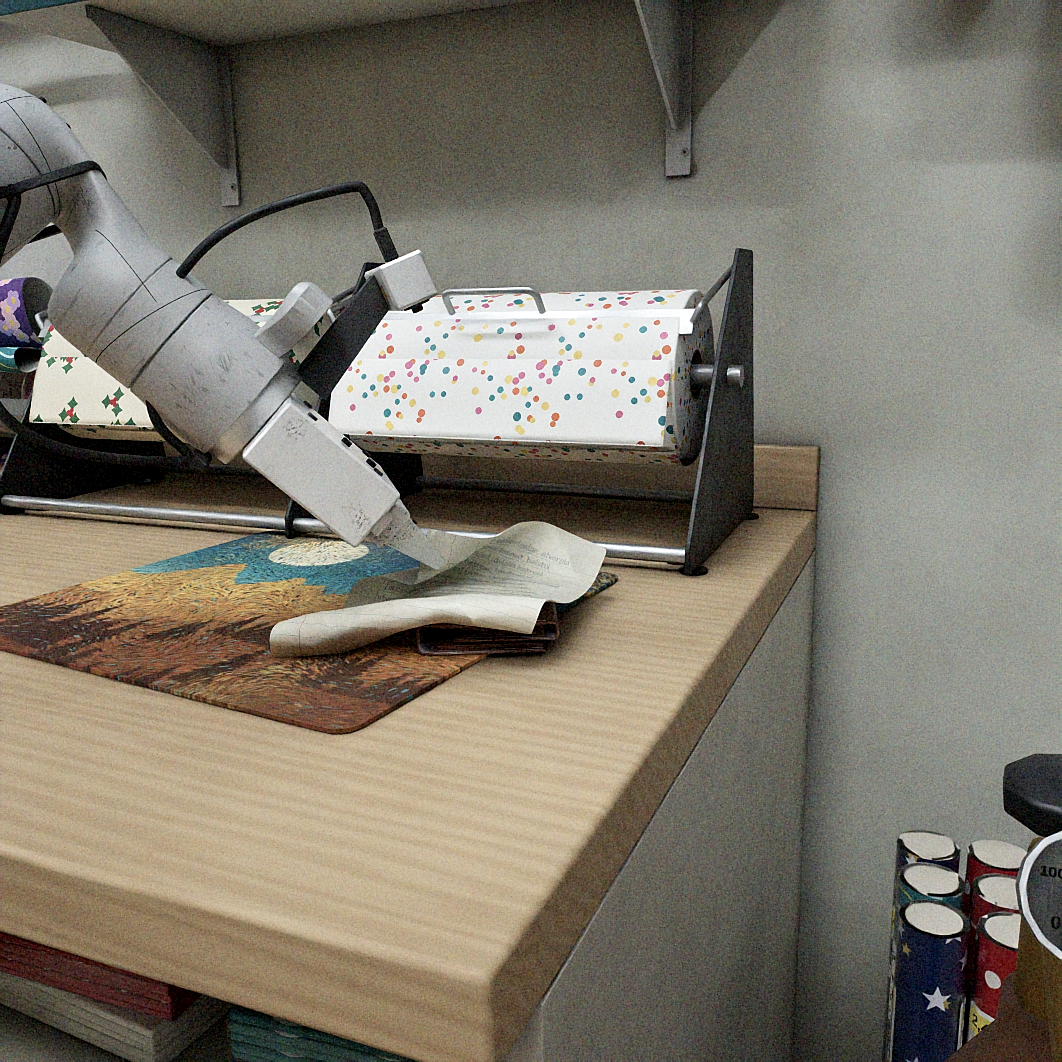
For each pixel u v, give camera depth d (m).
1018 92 0.835
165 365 0.524
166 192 1.191
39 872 0.383
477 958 0.318
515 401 0.804
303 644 0.569
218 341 0.530
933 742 0.975
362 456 0.589
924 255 0.888
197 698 0.529
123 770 0.452
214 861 0.377
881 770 1.001
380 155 1.073
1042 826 0.349
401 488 1.042
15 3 0.942
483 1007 0.313
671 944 0.531
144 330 0.518
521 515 0.963
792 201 0.922
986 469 0.905
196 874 0.369
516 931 0.333
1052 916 0.324
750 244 0.944
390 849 0.383
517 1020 0.334
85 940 0.381
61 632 0.637
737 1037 0.748
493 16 0.994
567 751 0.462
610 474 1.026
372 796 0.424
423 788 0.430
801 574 0.895
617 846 0.427
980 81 0.844
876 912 1.034
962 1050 0.409
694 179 0.951
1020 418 0.886
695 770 0.556
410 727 0.491
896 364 0.916
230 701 0.521
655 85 0.947
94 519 0.986
